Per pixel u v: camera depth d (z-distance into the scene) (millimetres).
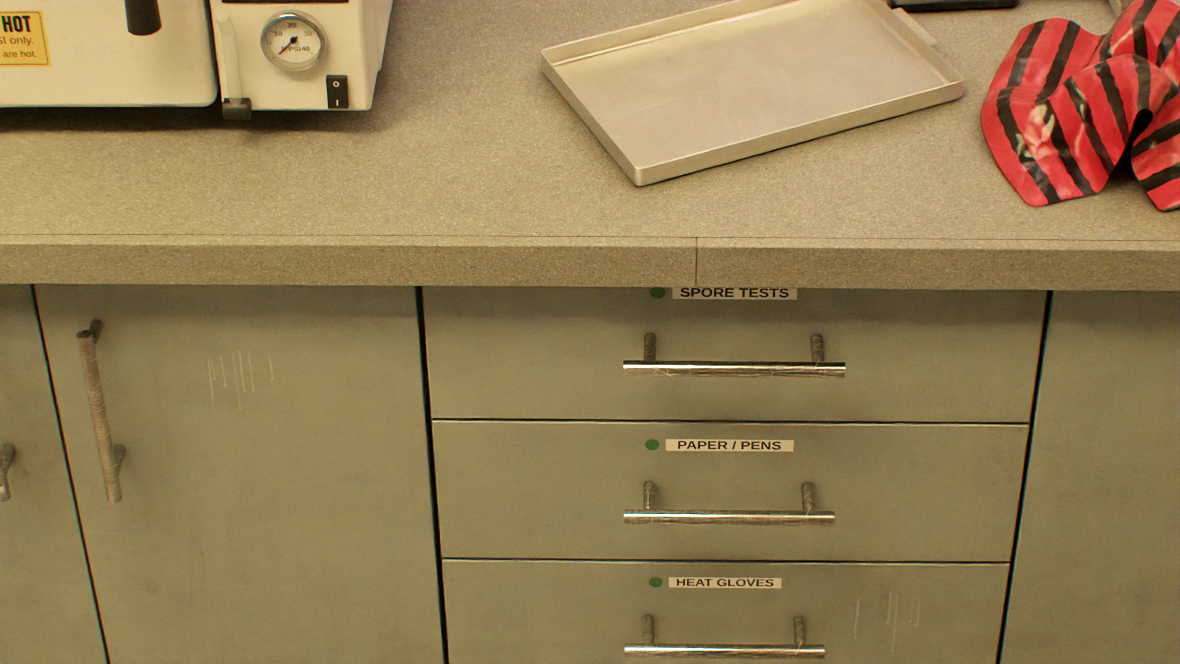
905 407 1863
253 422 1892
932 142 1835
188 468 1925
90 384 1814
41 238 1755
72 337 1842
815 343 1809
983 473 1904
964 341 1820
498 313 1816
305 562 1987
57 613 2035
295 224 1763
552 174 1808
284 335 1835
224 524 1963
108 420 1895
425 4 2005
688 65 1921
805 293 1795
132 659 2068
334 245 1743
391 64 1933
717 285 1756
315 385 1866
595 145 1838
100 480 1936
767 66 1919
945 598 1993
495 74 1919
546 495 1932
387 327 1827
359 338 1835
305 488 1935
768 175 1804
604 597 2003
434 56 1941
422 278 1760
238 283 1768
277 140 1850
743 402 1864
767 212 1767
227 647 2055
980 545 1954
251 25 1776
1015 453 1890
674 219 1761
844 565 1972
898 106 1855
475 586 1999
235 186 1802
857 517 1938
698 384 1854
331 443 1903
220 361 1853
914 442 1885
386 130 1858
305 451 1909
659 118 1862
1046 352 1824
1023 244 1732
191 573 2000
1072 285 1747
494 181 1802
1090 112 1802
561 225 1757
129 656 2066
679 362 1792
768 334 1821
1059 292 1788
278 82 1808
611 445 1896
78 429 1902
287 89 1811
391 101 1890
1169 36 1846
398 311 1817
